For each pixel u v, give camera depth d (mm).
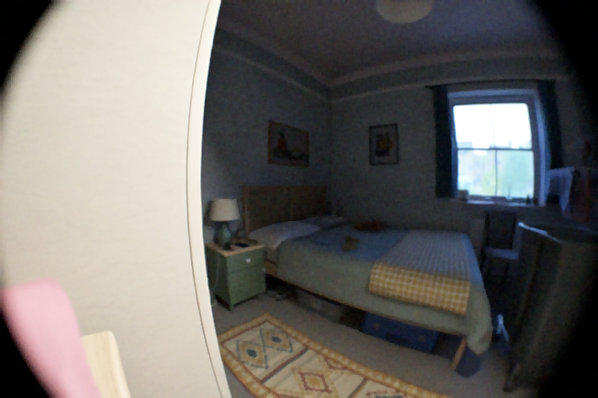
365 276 1174
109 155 156
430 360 906
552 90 979
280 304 1739
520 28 917
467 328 740
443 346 993
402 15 977
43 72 85
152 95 182
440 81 1996
